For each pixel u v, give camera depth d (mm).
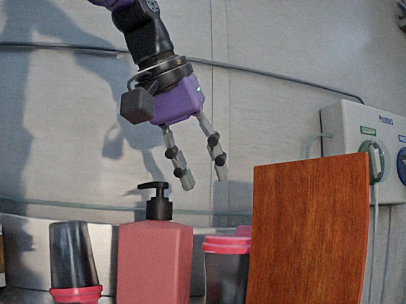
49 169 513
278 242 344
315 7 701
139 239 375
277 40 649
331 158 303
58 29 554
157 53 338
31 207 497
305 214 321
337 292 266
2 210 486
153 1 335
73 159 524
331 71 671
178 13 609
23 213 493
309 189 322
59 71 542
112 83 558
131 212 529
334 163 299
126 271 372
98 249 488
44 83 533
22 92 523
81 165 525
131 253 374
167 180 550
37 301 397
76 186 518
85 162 527
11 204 491
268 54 637
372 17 762
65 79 542
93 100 546
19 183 499
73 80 545
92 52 560
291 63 646
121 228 384
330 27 700
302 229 320
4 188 492
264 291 345
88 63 555
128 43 357
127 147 545
